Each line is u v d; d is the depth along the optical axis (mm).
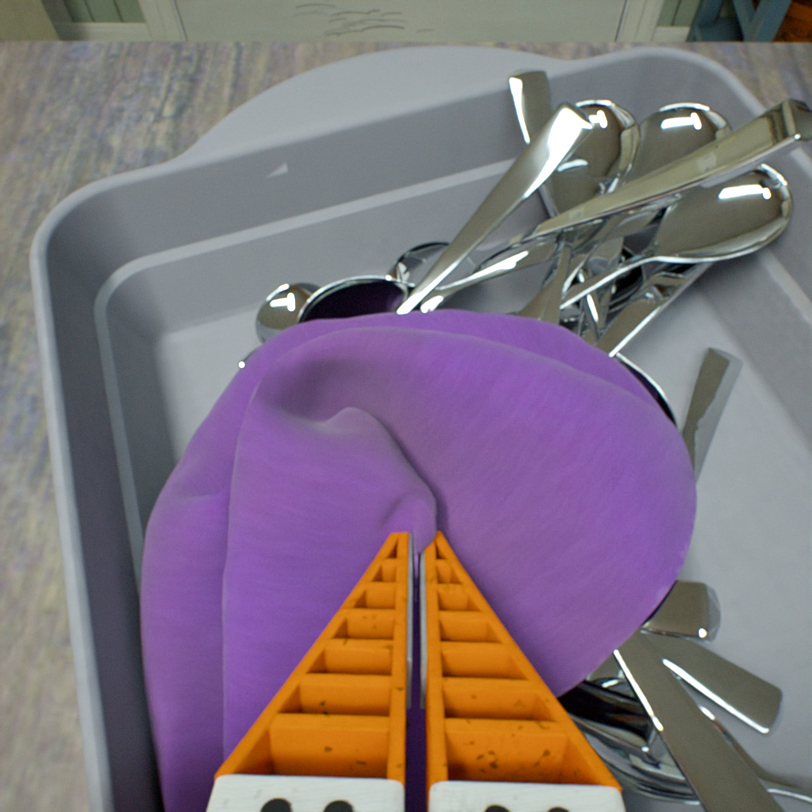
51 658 204
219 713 158
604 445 169
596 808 98
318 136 219
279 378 170
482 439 175
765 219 213
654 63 237
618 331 216
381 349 172
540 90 225
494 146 244
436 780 102
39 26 1215
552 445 170
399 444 187
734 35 1378
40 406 246
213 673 160
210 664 161
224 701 156
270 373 168
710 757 140
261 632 159
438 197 249
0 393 249
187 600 163
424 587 149
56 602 212
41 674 202
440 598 148
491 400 172
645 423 175
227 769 103
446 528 180
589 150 222
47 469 234
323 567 164
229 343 249
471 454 178
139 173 210
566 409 170
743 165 177
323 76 230
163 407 233
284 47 341
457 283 214
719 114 216
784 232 220
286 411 173
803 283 218
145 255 231
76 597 148
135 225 222
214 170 216
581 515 167
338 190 236
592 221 204
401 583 149
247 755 106
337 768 115
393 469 165
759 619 200
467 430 176
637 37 1464
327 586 165
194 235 231
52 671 203
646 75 240
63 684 201
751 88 321
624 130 218
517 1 1418
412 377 174
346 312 215
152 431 219
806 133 167
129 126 316
